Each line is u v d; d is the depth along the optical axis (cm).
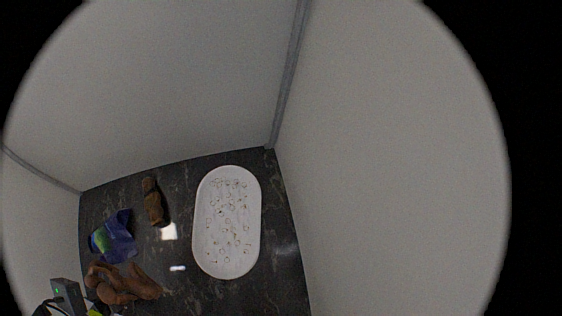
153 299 47.1
